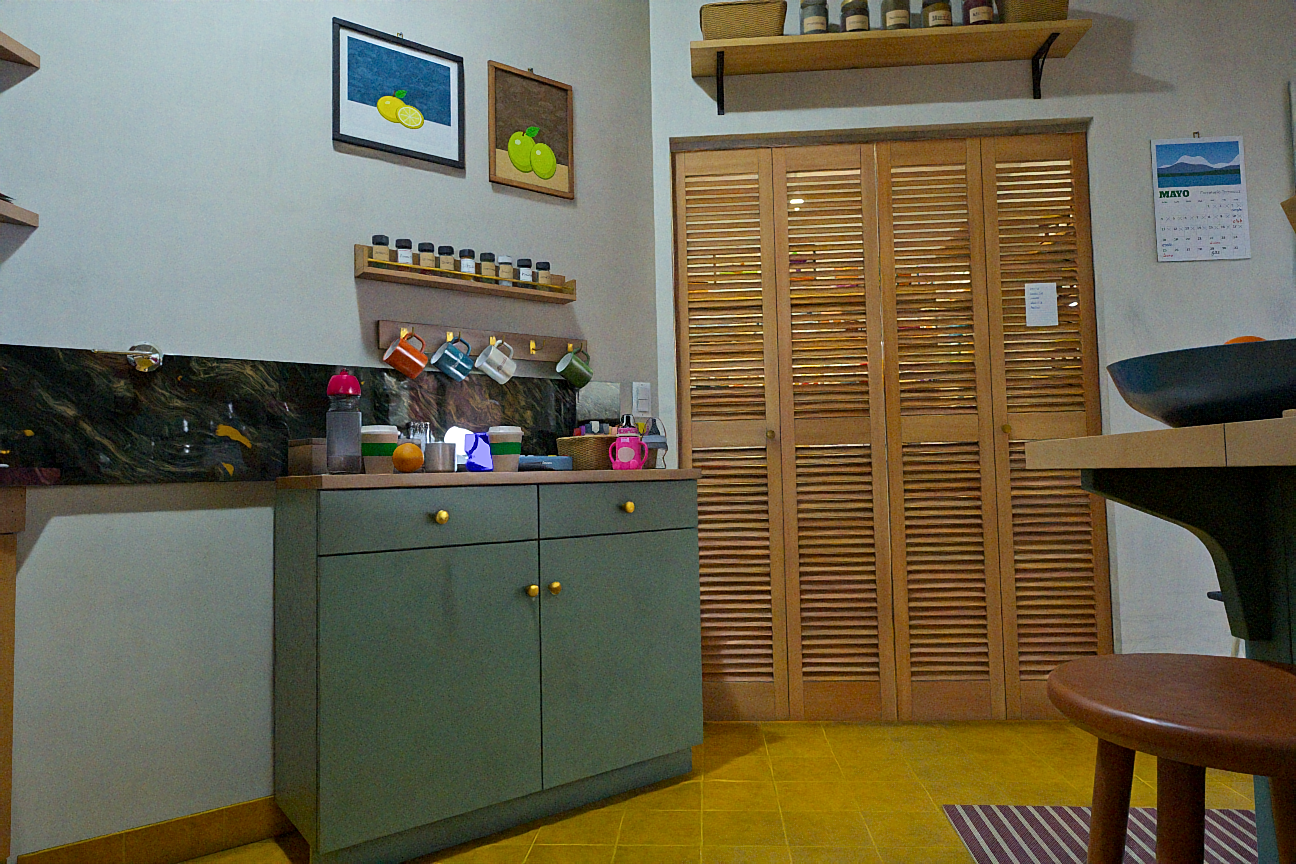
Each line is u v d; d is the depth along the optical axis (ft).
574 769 6.786
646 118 9.370
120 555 6.041
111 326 6.089
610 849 6.185
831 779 7.488
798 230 9.448
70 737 5.798
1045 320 9.169
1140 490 3.699
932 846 6.115
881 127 9.258
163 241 6.329
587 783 7.067
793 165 9.454
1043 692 8.958
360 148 7.317
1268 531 3.630
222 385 6.464
